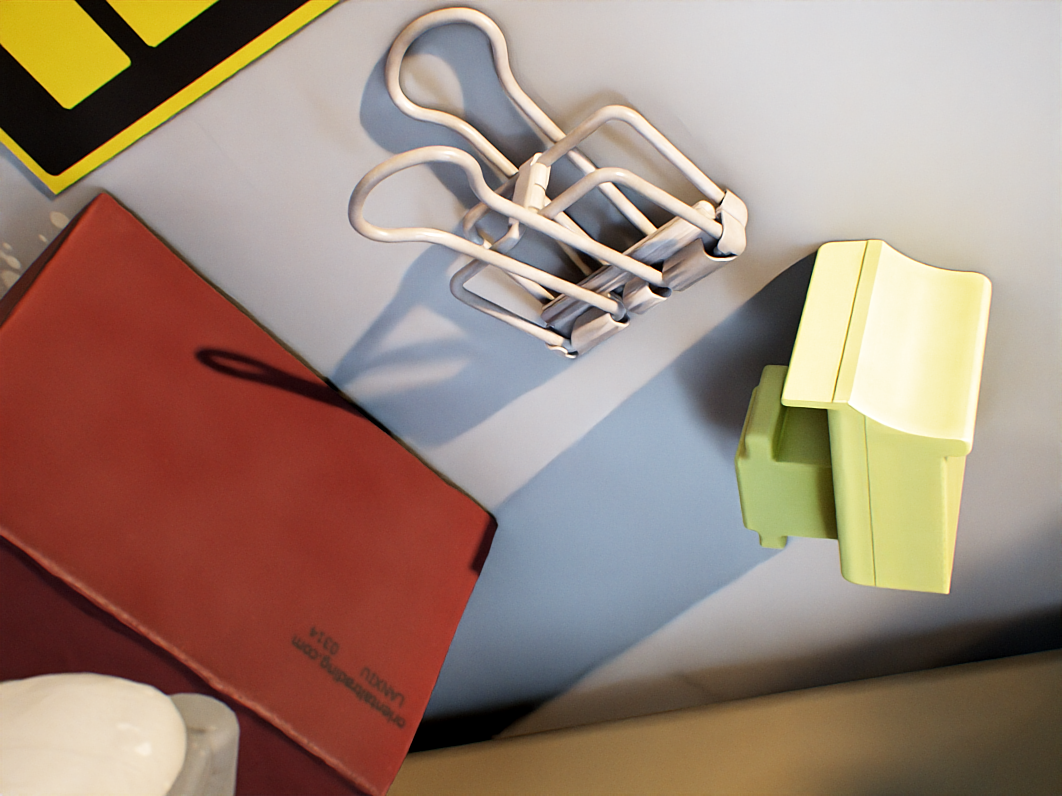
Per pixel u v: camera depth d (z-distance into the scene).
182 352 0.207
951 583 0.218
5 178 0.215
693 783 0.228
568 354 0.196
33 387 0.190
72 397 0.194
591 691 0.262
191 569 0.196
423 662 0.215
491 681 0.268
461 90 0.182
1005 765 0.199
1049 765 0.195
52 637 0.195
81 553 0.187
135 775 0.059
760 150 0.176
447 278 0.204
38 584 0.187
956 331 0.173
